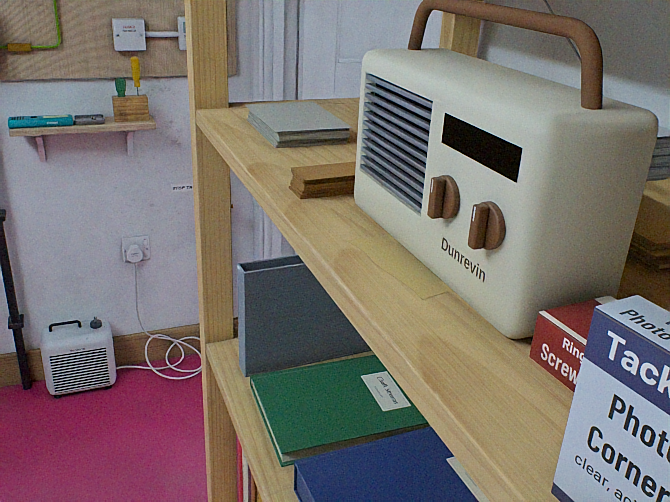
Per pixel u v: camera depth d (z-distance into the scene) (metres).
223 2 0.780
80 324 2.185
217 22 0.787
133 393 2.241
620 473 0.229
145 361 2.404
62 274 2.179
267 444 0.772
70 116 1.916
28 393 2.216
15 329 2.135
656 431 0.213
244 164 0.627
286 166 0.627
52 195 2.066
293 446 0.741
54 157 2.023
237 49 2.096
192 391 2.266
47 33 1.865
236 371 0.899
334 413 0.796
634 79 0.710
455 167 0.383
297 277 0.857
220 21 0.787
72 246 2.154
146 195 2.177
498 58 0.926
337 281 0.422
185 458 1.974
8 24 1.821
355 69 2.061
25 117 1.883
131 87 2.024
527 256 0.337
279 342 0.887
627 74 0.718
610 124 0.320
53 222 2.100
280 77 2.019
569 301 0.358
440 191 0.386
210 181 0.863
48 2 1.835
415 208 0.435
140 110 1.983
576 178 0.325
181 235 2.279
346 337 0.931
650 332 0.213
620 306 0.228
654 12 0.676
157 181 2.171
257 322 0.860
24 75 1.886
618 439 0.227
